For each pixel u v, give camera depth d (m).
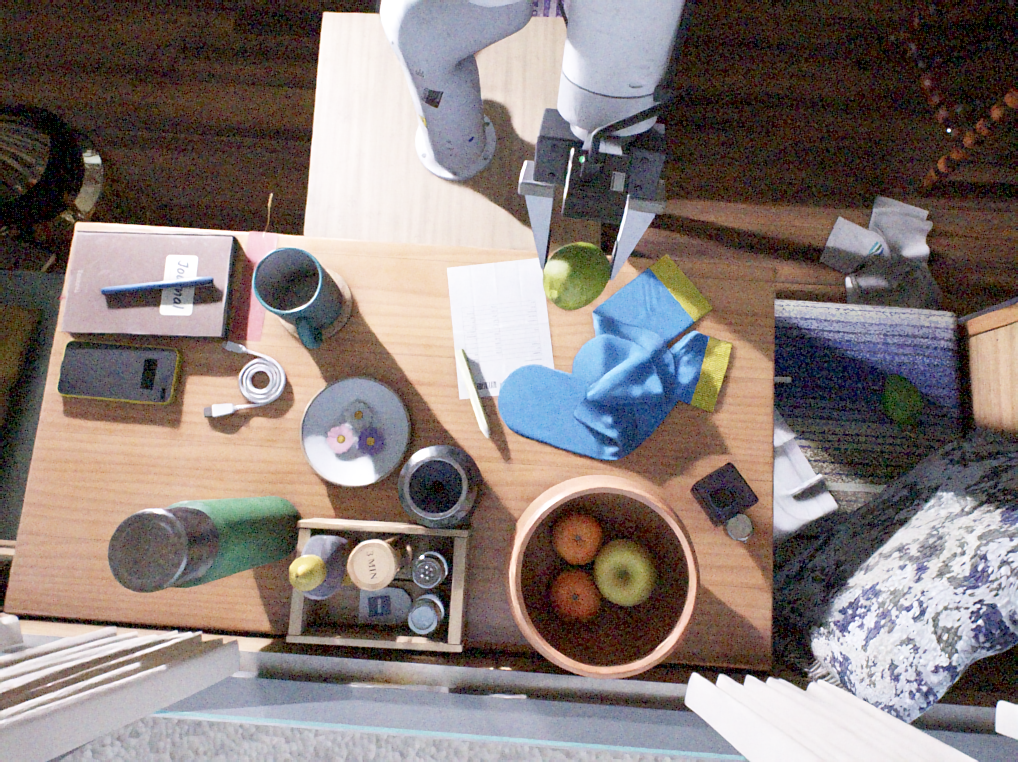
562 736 0.685
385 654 0.750
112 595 0.789
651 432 0.807
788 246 1.624
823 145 1.667
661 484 0.805
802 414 1.046
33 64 1.724
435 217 0.979
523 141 0.997
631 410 0.814
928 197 1.642
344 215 0.981
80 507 0.807
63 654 0.548
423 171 0.991
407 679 0.712
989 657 0.962
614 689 0.709
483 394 0.824
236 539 0.612
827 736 0.488
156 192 1.663
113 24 1.741
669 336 0.832
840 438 1.039
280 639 0.786
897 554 0.777
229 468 0.813
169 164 1.675
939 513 0.812
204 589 0.790
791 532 1.001
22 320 1.076
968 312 1.593
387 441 0.808
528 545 0.755
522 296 0.844
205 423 0.822
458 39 0.714
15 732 0.371
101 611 0.787
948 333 1.082
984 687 0.792
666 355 0.818
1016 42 1.542
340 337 0.838
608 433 0.796
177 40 1.731
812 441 1.038
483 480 0.807
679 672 0.762
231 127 1.690
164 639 0.604
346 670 0.714
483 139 0.959
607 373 0.804
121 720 0.459
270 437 0.818
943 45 1.708
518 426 0.815
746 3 1.733
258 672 0.715
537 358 0.831
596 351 0.822
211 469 0.813
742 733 0.502
